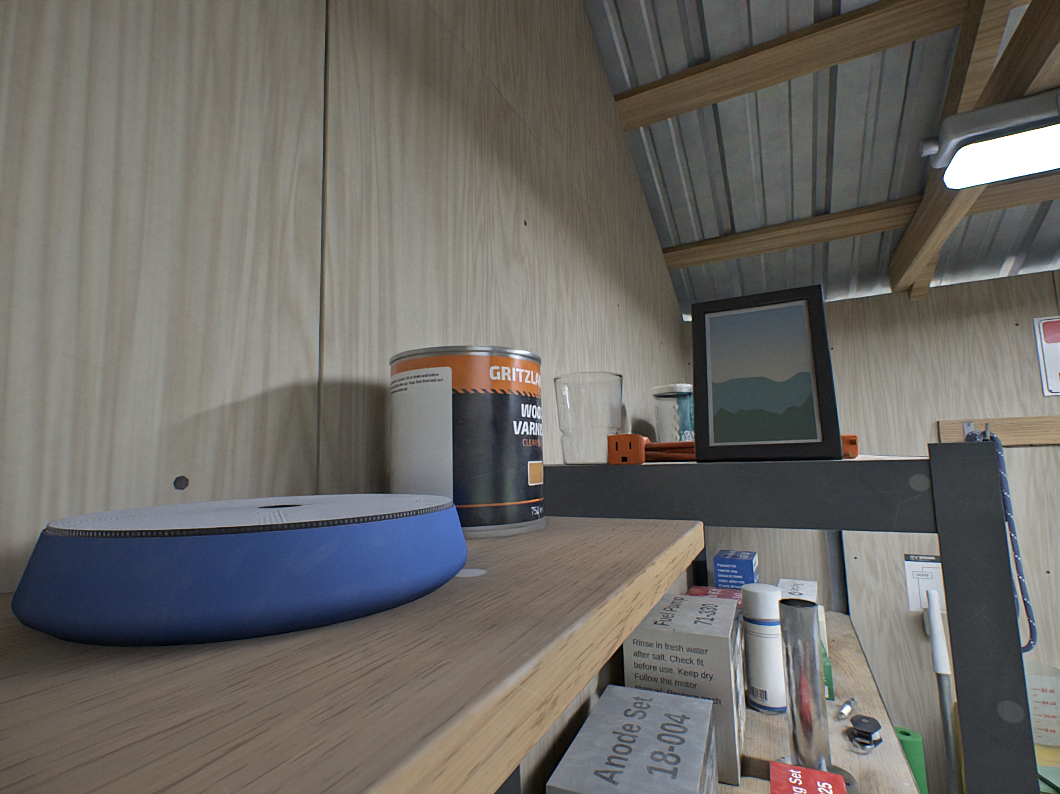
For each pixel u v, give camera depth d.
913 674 1.346
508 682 0.107
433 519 0.179
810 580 1.470
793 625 0.693
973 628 0.333
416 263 0.447
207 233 0.282
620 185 1.110
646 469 0.441
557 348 0.721
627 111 1.148
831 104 1.095
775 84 1.067
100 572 0.132
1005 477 1.188
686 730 0.594
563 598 0.168
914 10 0.908
